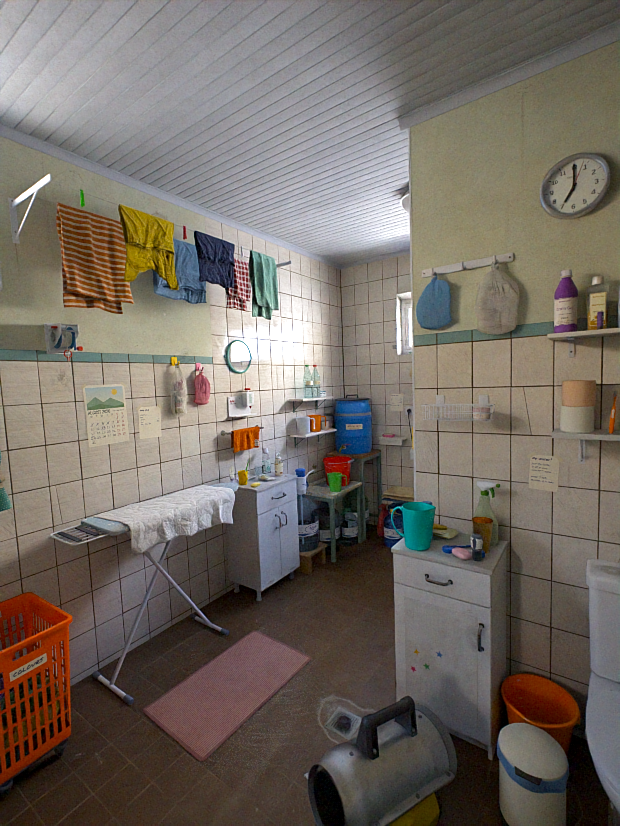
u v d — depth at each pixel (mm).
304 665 2180
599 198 1463
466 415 1836
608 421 1535
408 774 1263
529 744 1344
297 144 2030
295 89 1645
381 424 4092
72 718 1894
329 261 3997
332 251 3723
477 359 1786
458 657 1625
